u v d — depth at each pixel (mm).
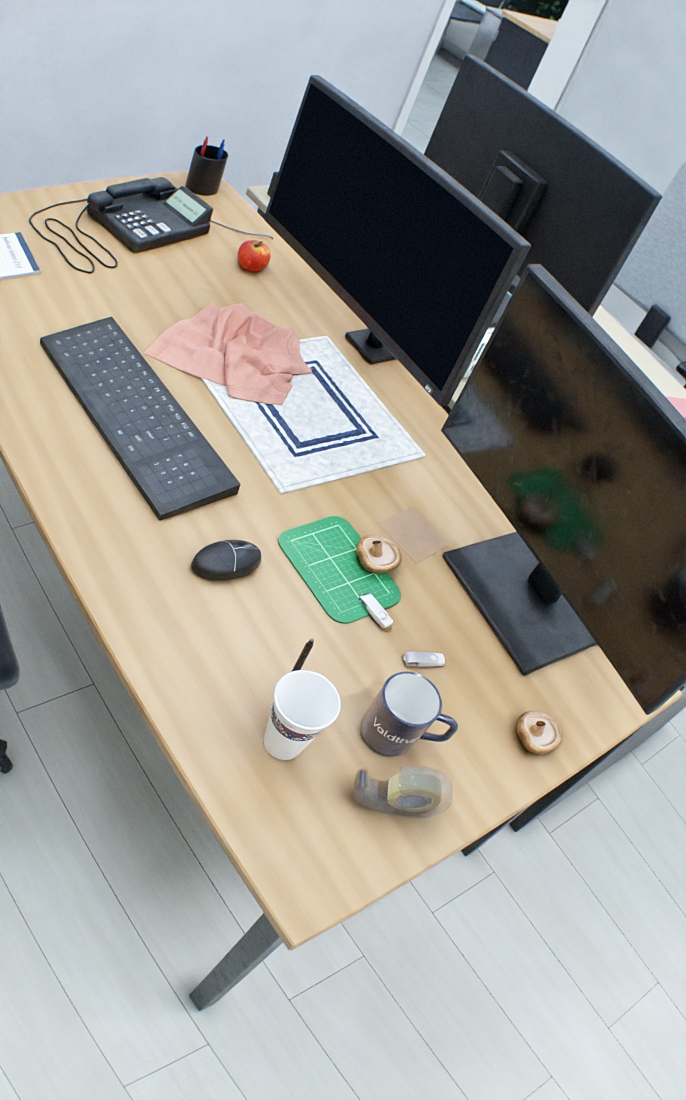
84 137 2307
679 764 2286
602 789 2167
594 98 3133
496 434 1359
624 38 2904
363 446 1557
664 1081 1694
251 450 1478
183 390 1525
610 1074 1684
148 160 2507
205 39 2241
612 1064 1701
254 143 2678
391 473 1541
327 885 1059
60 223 1742
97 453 1382
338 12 2387
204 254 1802
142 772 1866
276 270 1835
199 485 1374
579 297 1583
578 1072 1674
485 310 1326
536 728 1254
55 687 1927
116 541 1289
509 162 1574
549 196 1560
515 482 1349
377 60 2634
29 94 2083
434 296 1402
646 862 2064
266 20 2288
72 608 2065
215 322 1618
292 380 1614
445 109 1694
